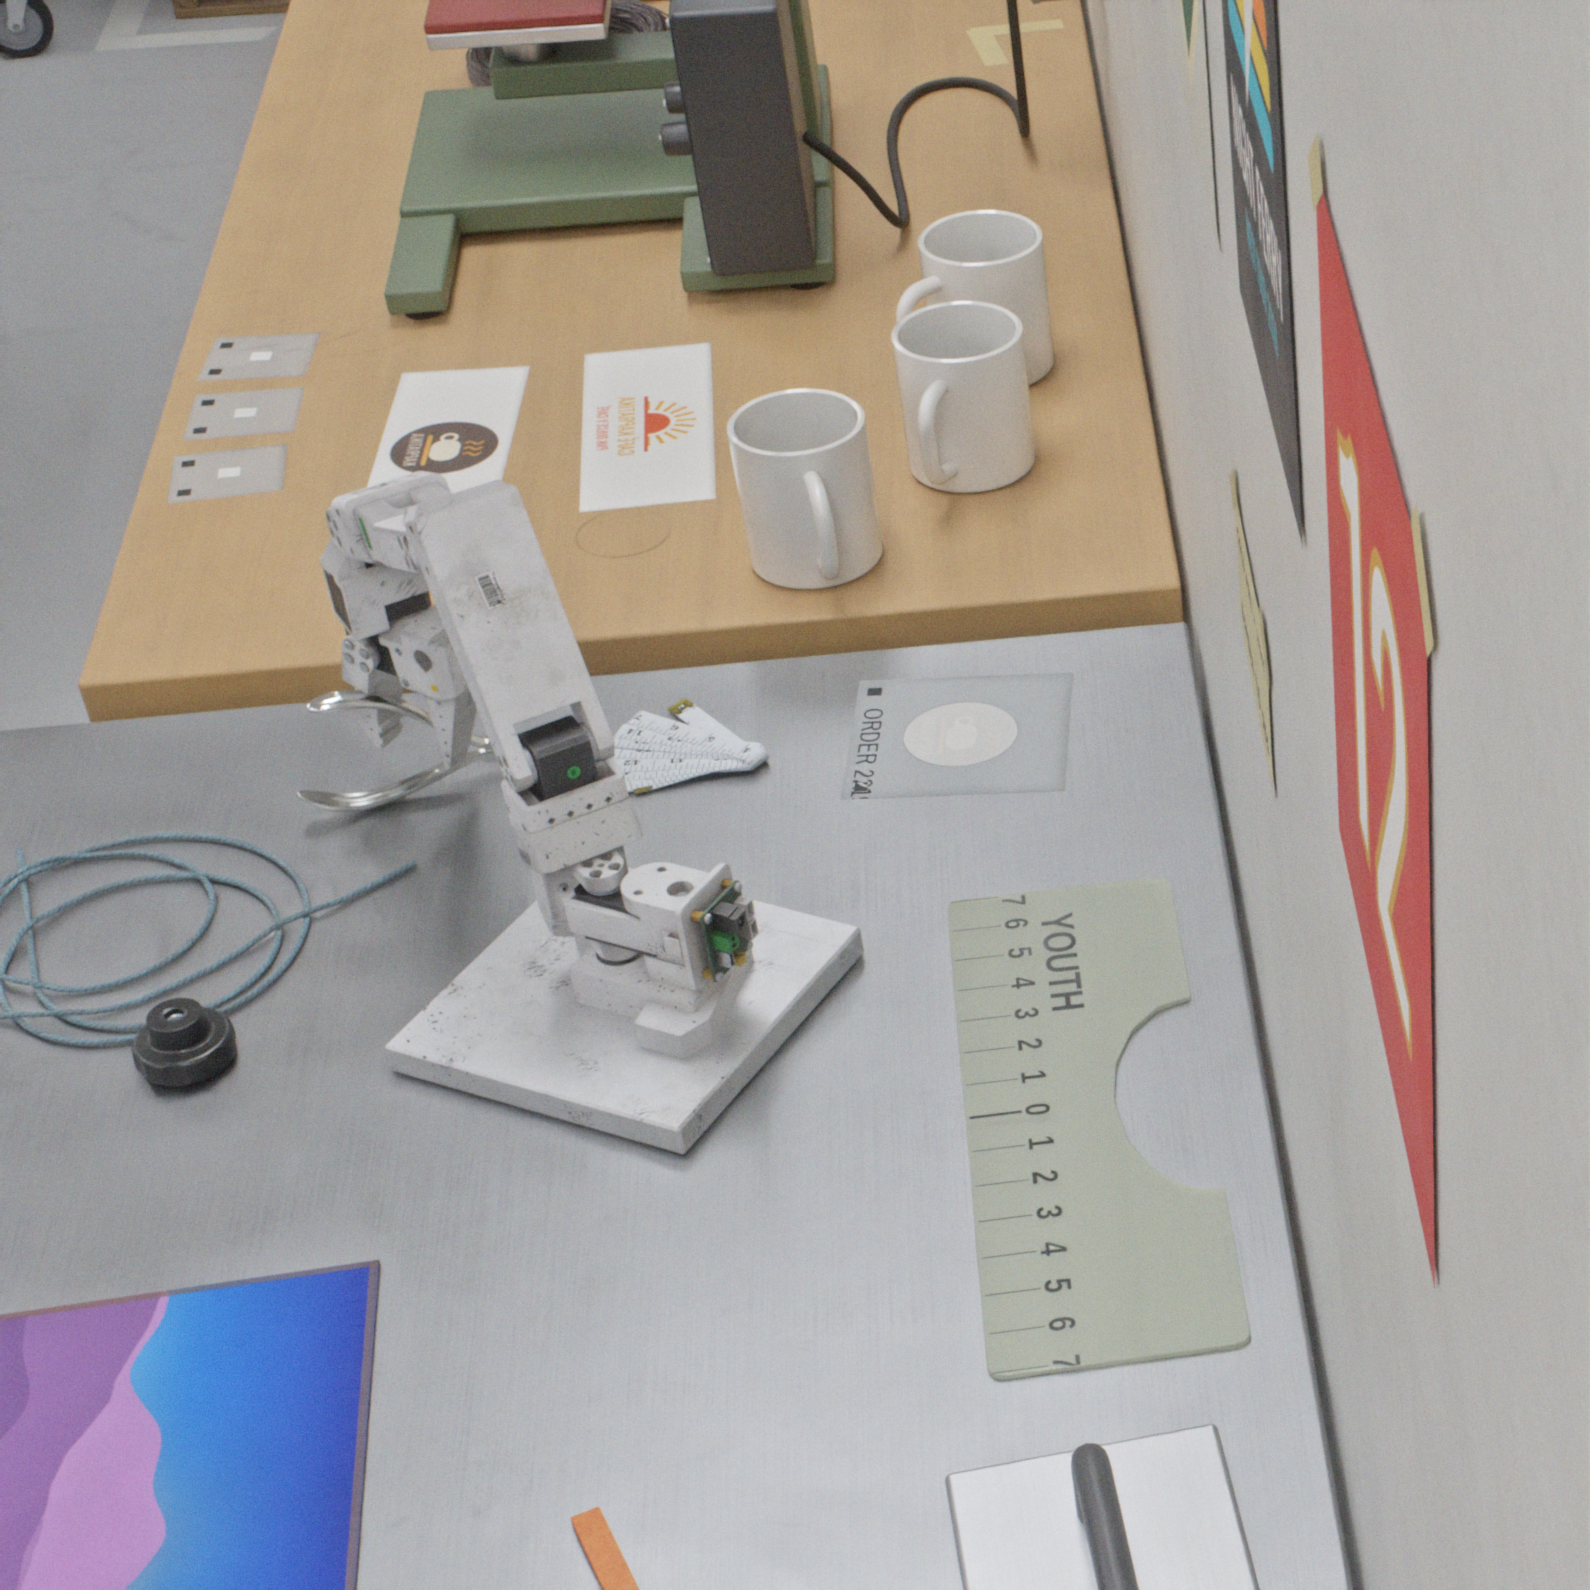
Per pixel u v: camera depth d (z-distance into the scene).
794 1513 1.396
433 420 2.138
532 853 1.592
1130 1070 1.626
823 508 1.905
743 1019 1.628
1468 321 0.644
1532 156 0.545
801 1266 1.515
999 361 2.017
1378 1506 1.238
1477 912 0.732
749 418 1.964
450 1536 1.386
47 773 1.825
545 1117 1.597
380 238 2.347
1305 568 1.103
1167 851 1.769
